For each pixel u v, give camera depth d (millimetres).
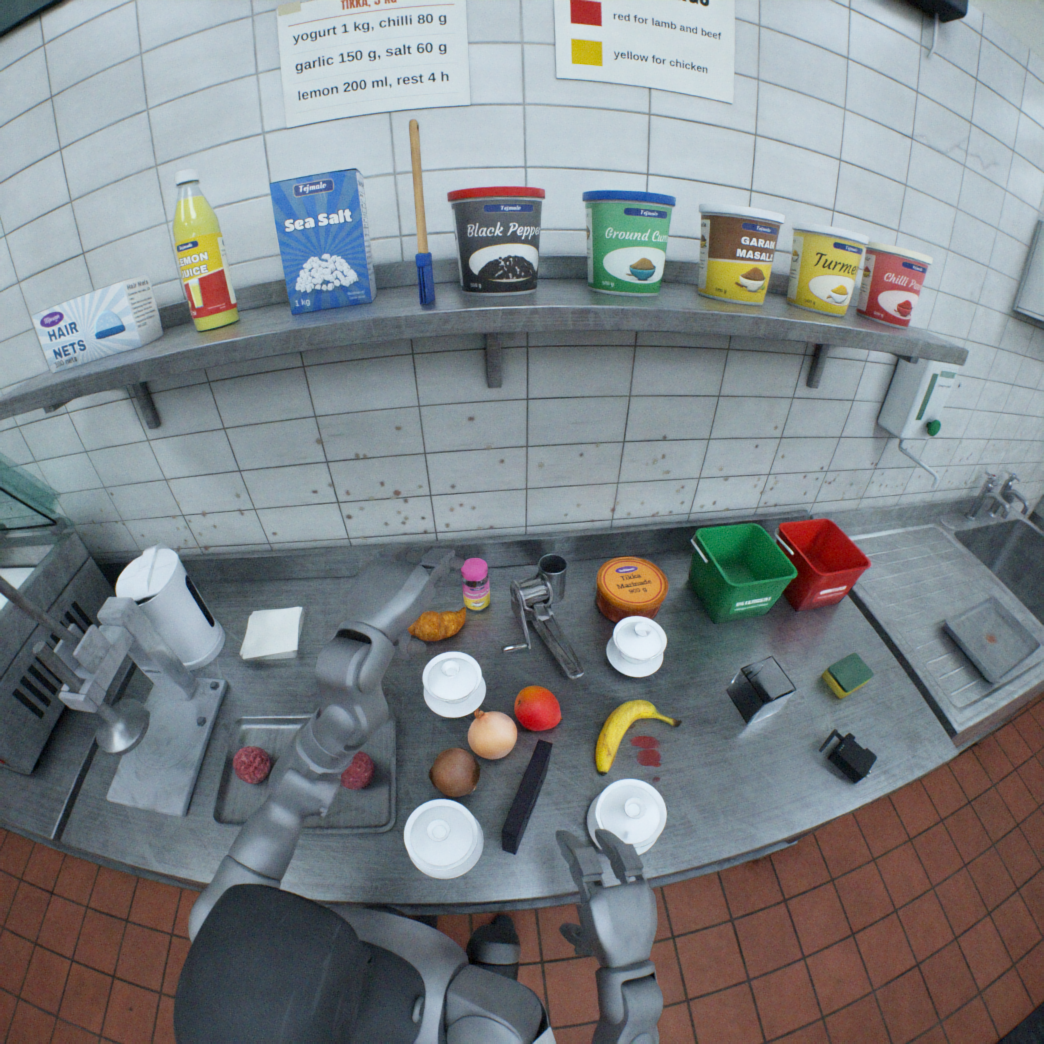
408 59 431
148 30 326
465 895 461
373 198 557
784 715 637
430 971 258
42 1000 516
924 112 416
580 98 480
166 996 669
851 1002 584
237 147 477
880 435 870
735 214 429
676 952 852
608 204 429
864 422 845
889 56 366
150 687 715
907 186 514
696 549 870
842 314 501
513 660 790
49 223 468
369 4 371
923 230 562
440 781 550
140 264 555
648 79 456
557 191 569
